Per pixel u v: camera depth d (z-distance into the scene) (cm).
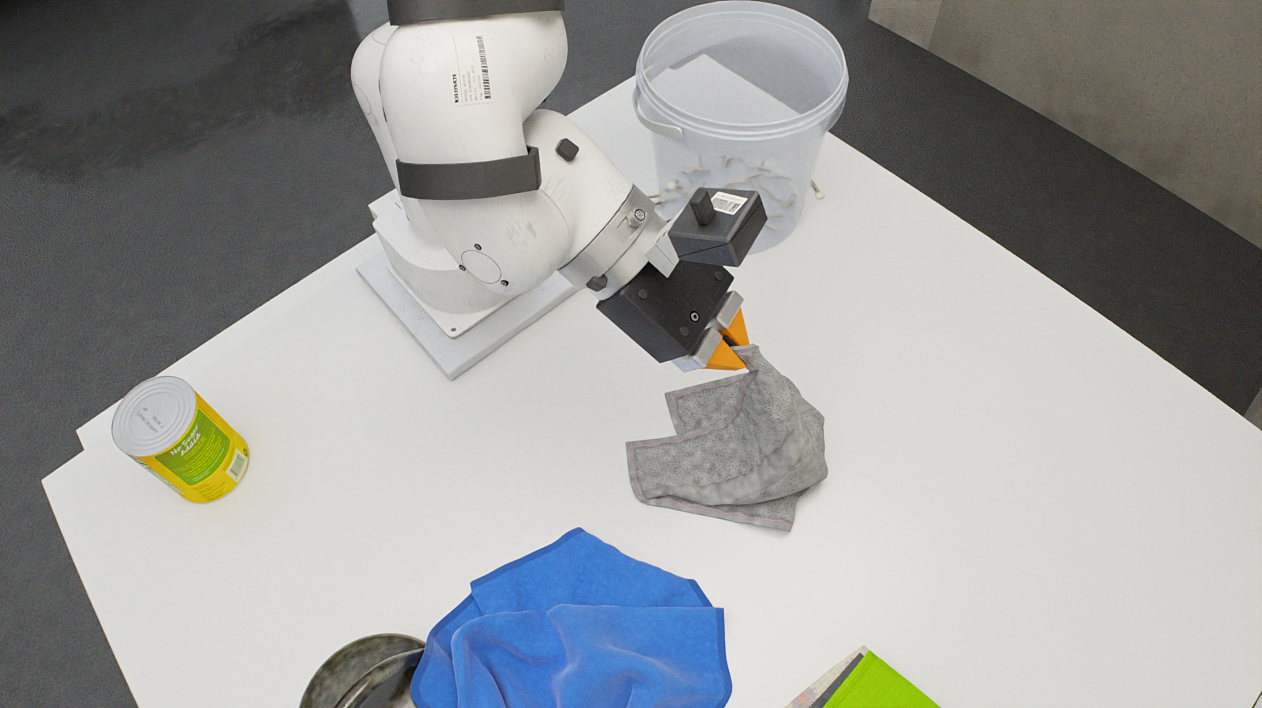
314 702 54.2
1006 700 55.4
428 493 66.9
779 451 58.5
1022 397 69.4
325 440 70.2
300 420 71.4
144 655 59.6
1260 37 161.5
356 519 65.8
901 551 62.2
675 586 60.7
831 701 55.2
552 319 76.6
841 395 70.5
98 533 65.7
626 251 48.7
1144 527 62.0
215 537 65.3
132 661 59.4
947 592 60.1
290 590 62.5
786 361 72.7
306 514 66.2
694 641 58.7
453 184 39.9
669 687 54.2
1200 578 59.3
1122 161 209.3
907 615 59.3
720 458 64.9
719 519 64.5
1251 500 62.6
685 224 44.1
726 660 58.1
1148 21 180.5
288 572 63.3
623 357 73.8
